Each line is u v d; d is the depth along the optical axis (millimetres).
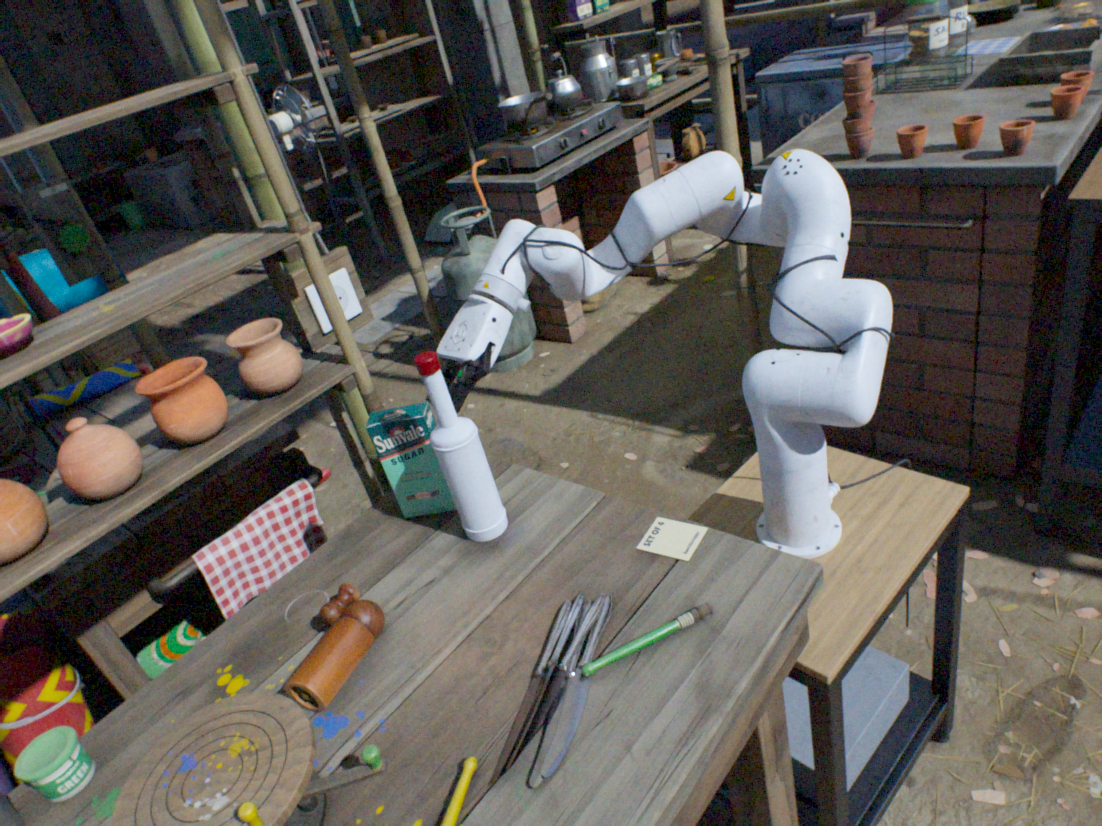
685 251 3901
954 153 1753
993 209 1705
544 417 2863
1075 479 1731
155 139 8263
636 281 3725
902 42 3408
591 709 823
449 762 808
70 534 968
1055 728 1465
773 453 1067
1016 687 1553
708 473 2364
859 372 959
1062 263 1992
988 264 1773
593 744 787
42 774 848
